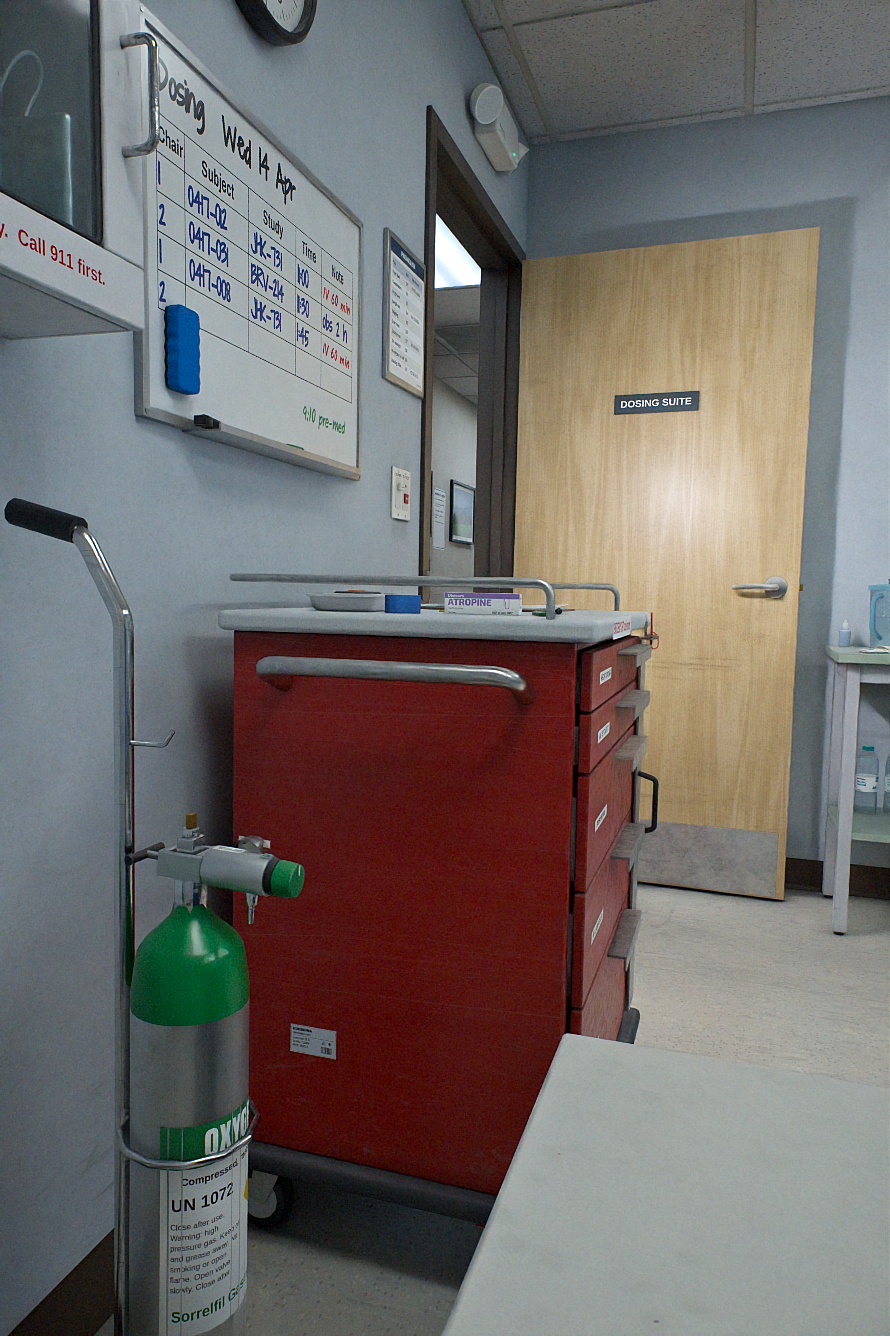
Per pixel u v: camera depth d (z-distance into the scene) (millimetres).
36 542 1053
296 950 1305
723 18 2444
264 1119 1341
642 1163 557
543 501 3074
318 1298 1264
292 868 847
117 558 1188
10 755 1030
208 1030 854
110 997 1216
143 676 1250
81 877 1151
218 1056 862
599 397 2987
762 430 2827
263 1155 1322
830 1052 1968
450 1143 1252
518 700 1157
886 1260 482
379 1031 1273
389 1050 1271
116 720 893
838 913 2637
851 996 2245
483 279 3137
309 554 1708
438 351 5841
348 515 1868
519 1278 464
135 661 1233
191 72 1284
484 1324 435
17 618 1030
